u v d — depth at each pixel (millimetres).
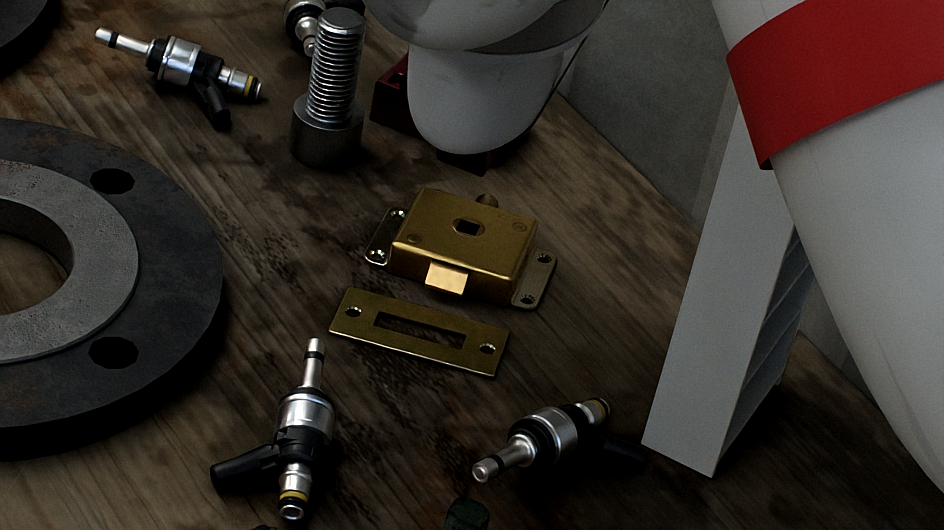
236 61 872
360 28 787
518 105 686
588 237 809
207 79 835
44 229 739
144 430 675
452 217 780
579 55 901
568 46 662
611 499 686
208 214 780
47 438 653
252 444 678
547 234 806
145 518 642
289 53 885
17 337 676
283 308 740
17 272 731
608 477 695
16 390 657
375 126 849
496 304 763
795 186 361
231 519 648
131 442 669
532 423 680
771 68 352
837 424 739
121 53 863
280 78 867
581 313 768
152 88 845
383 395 710
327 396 705
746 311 660
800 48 342
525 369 735
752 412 725
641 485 694
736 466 710
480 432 703
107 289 705
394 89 839
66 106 823
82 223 733
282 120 841
